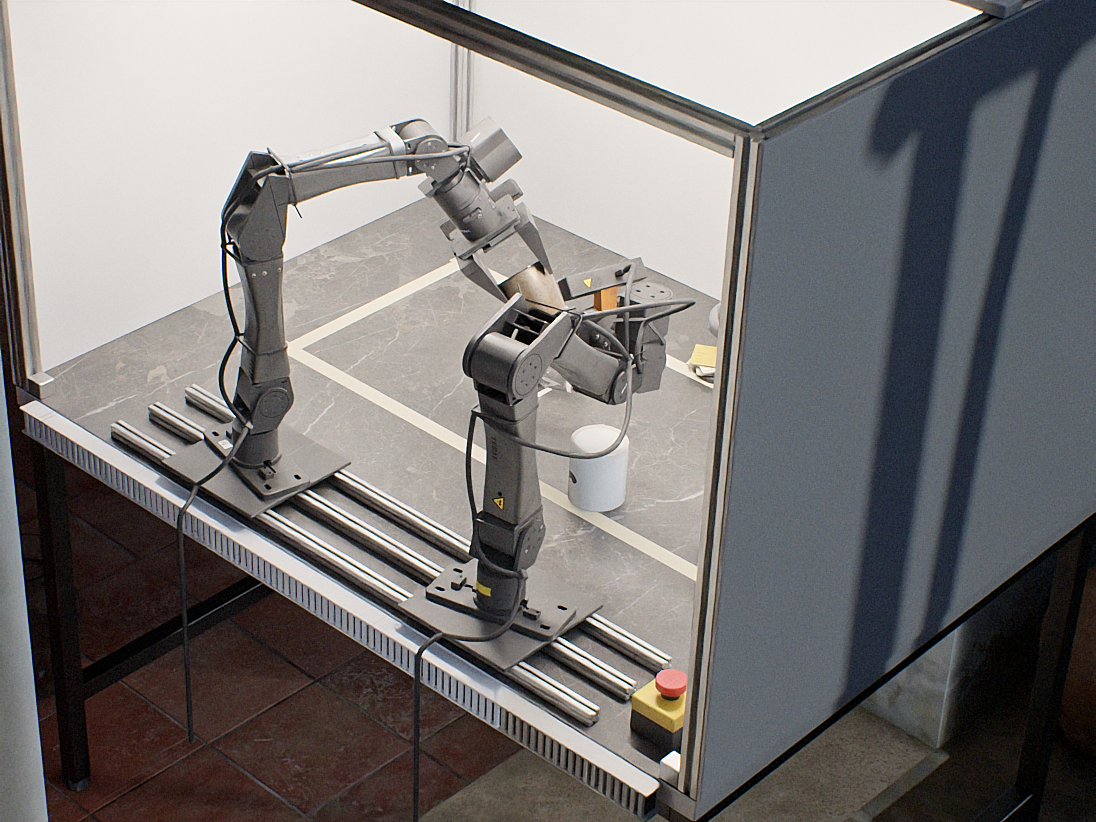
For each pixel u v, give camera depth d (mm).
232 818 3930
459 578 3109
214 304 3774
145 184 3591
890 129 2527
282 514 3295
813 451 2686
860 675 3023
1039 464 3186
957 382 2896
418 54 3944
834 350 2628
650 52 3729
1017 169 2789
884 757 4112
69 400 3523
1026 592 4158
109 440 3437
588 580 3190
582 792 4010
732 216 2416
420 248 3951
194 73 3576
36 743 2414
